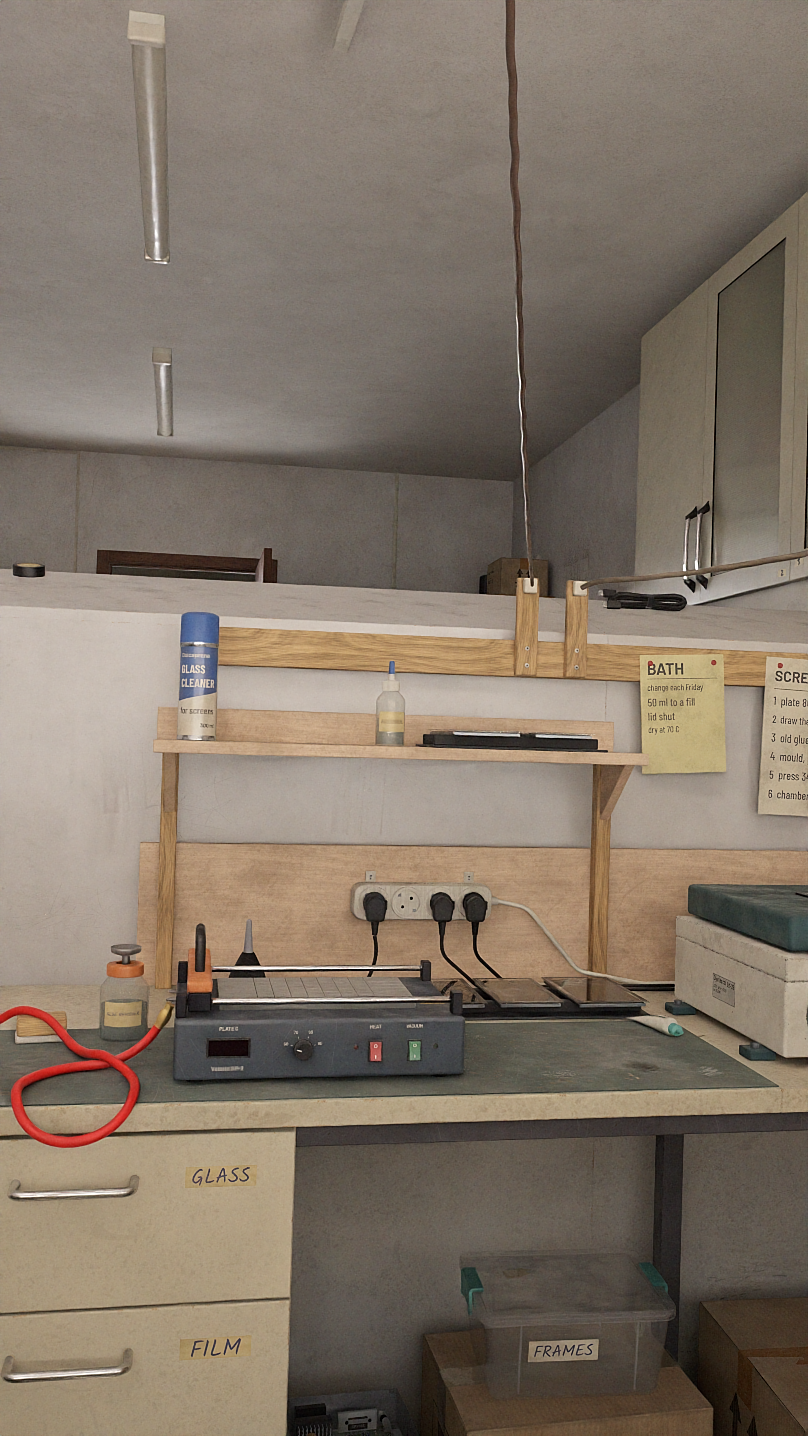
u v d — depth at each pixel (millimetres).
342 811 1918
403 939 1877
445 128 2900
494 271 3777
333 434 5889
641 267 3710
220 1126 1246
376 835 1928
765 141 2916
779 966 1466
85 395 5330
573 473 5738
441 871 1890
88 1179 1226
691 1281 2017
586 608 1946
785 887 1770
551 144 2962
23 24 2522
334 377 4949
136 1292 1234
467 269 3768
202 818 1878
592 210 3323
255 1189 1257
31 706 1833
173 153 3067
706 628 2138
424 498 6746
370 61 2622
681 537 3607
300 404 5371
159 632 1869
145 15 2464
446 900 1822
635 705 2010
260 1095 1271
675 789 2022
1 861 1822
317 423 5690
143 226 3464
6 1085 1279
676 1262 1900
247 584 2202
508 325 4265
